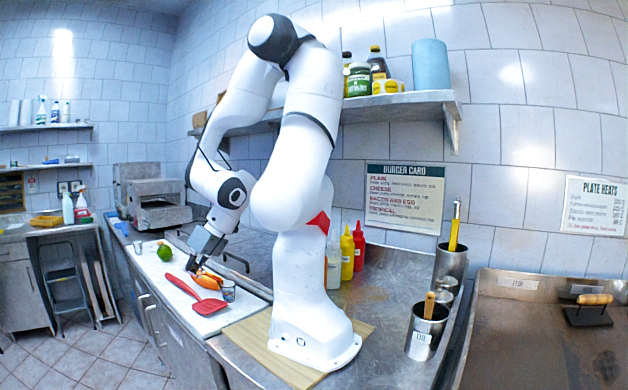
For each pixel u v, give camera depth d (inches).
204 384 23.03
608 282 12.68
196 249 24.82
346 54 35.16
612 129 13.36
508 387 10.50
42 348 33.31
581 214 17.84
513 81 22.71
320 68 16.43
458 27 25.98
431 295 14.86
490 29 23.06
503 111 24.37
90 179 66.64
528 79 21.24
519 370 11.67
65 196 49.65
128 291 69.22
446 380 16.16
